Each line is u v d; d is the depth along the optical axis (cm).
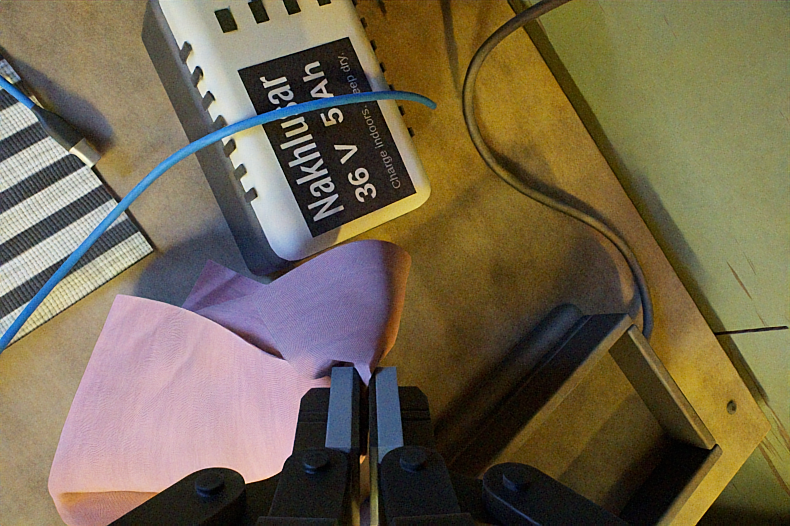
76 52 30.5
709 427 43.4
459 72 38.5
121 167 30.8
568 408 35.6
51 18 30.3
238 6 26.8
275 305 19.3
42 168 29.4
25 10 29.9
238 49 26.7
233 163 27.6
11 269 28.6
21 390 28.4
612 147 44.2
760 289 42.9
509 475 12.5
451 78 38.2
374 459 13.8
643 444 37.3
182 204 31.7
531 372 35.3
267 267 29.6
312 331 17.9
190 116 29.6
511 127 39.5
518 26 33.8
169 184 31.6
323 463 12.8
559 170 40.6
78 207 29.8
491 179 38.6
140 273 30.7
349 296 18.8
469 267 37.5
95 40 30.9
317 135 27.6
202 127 28.8
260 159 26.7
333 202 27.6
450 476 13.5
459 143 38.0
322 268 19.8
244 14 26.9
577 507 11.9
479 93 38.9
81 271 29.6
